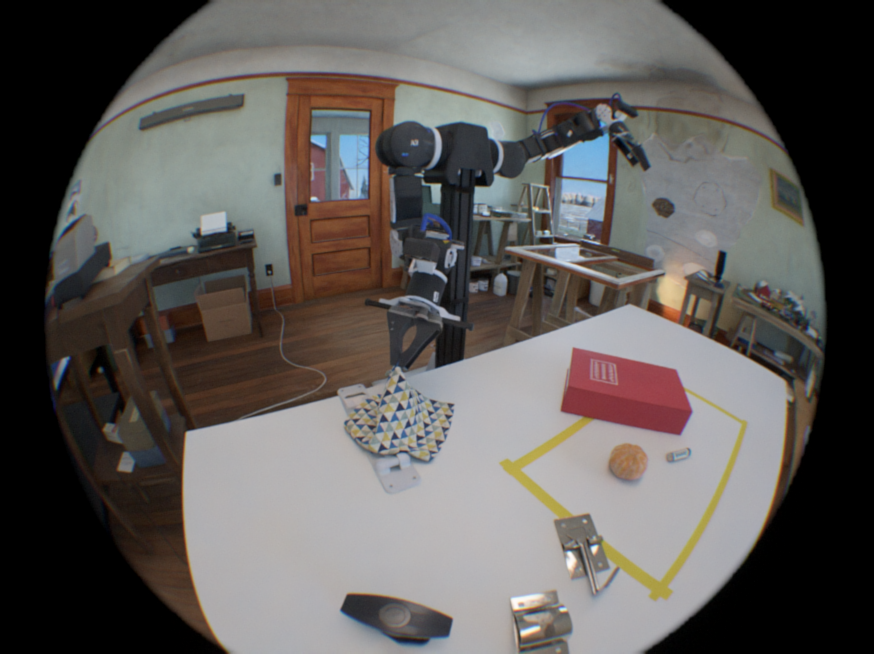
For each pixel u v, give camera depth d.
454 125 0.636
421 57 2.608
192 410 1.415
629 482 0.353
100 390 1.317
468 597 0.230
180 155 1.850
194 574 0.186
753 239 1.728
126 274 0.522
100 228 1.536
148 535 0.625
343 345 2.247
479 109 3.273
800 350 1.313
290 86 2.136
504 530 0.308
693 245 2.341
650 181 2.564
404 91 2.743
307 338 2.320
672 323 0.899
